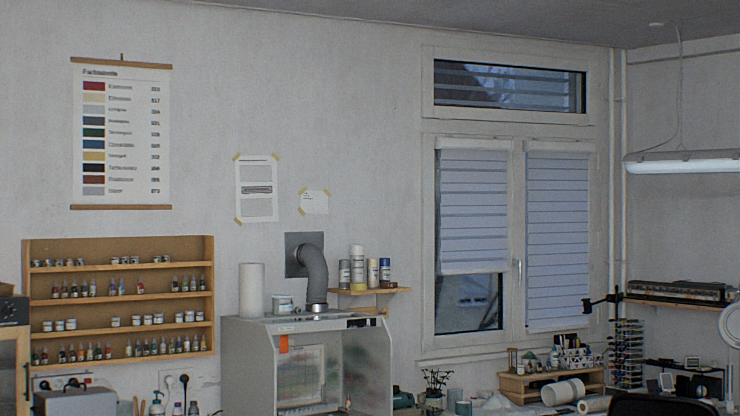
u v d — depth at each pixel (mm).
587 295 6082
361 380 4947
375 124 5337
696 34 5647
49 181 4450
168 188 4734
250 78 4955
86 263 4531
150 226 4694
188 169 4790
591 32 5569
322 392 4989
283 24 5048
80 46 4517
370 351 4888
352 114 5262
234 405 4726
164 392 4736
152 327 4617
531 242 5848
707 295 5720
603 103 6202
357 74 5276
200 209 4823
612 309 6164
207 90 4838
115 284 4602
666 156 5136
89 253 4538
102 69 4566
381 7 4820
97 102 4555
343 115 5234
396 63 5404
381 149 5358
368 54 5311
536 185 5873
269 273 5017
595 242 6153
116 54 4604
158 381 4720
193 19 4798
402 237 5432
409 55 5447
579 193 6042
